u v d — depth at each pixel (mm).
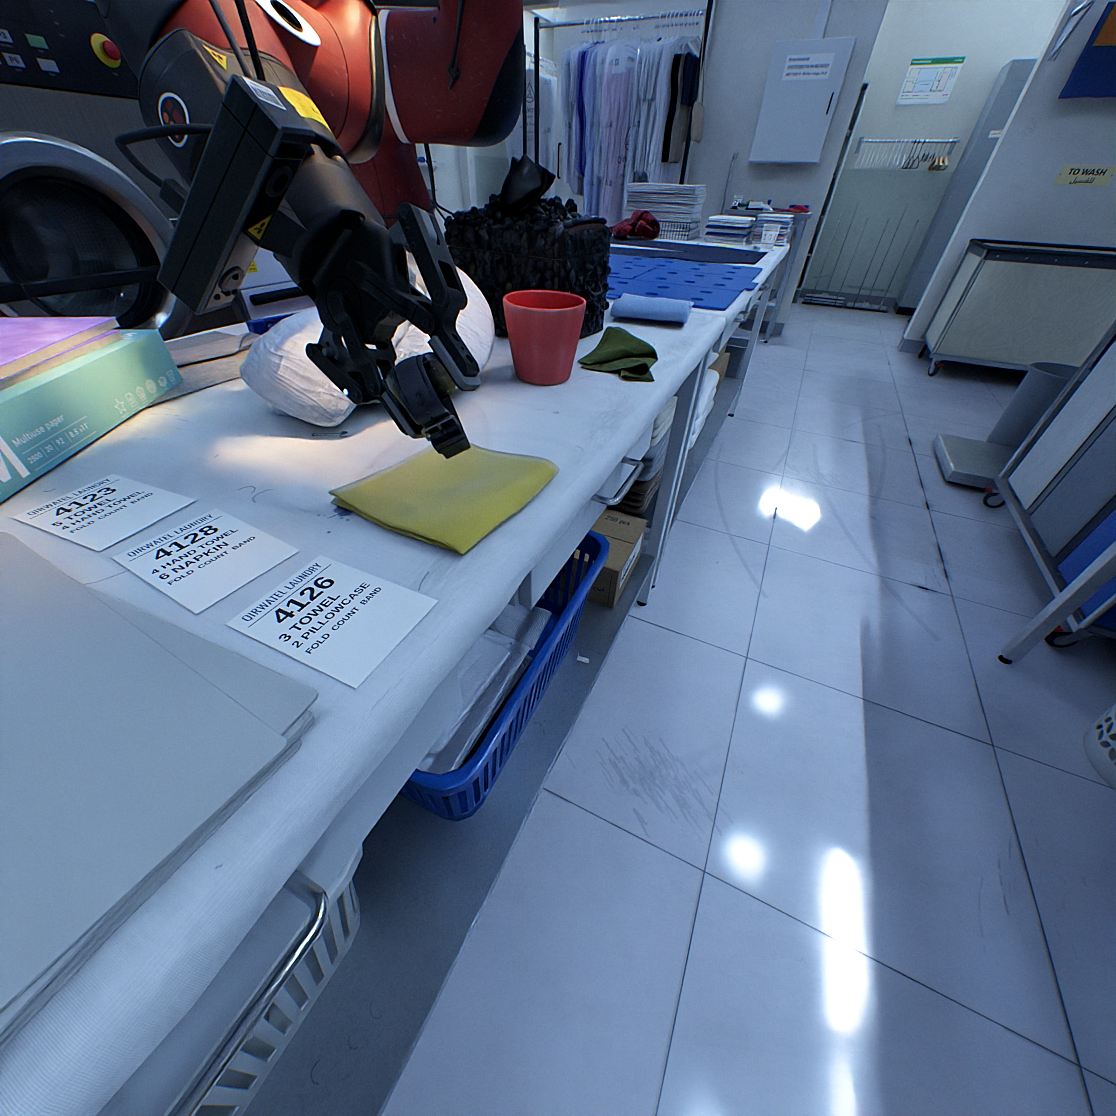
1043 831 992
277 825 198
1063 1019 767
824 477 2165
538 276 688
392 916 674
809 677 1285
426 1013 597
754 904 878
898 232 4881
